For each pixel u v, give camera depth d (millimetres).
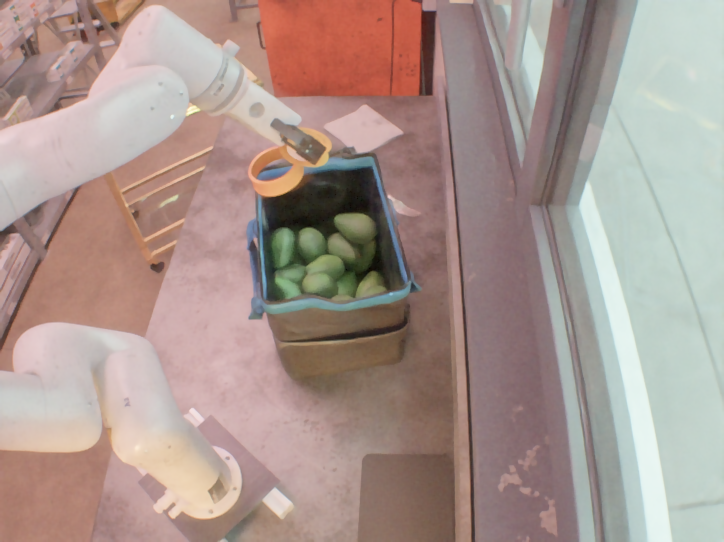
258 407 939
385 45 1926
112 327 2141
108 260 2383
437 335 1021
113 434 559
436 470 851
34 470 1724
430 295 1081
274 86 2093
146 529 794
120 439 553
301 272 1006
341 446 889
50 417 476
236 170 1354
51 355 523
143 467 598
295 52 1965
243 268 1145
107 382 590
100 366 606
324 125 1458
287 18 1850
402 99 1525
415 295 1083
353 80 2058
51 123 422
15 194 423
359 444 890
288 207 1034
